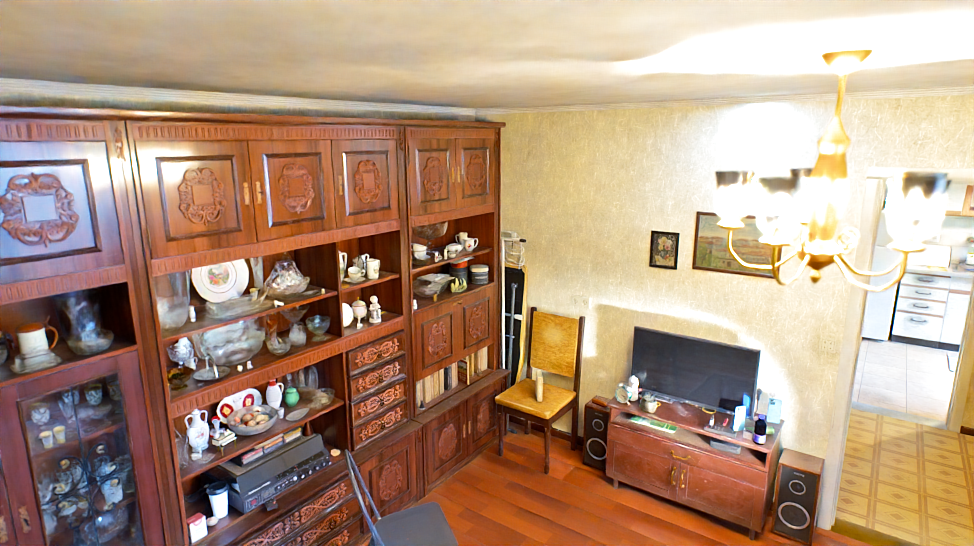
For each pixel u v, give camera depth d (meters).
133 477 2.238
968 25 1.170
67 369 2.008
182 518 2.424
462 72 1.878
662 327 3.744
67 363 2.008
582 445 4.273
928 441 4.333
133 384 2.190
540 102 3.566
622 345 3.938
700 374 3.418
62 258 1.951
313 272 3.058
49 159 1.887
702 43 1.335
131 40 1.247
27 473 1.954
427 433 3.615
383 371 3.295
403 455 3.450
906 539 3.297
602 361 4.054
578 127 3.830
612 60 1.615
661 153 3.537
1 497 1.905
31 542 1.991
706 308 3.552
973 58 1.701
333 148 2.809
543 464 4.040
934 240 6.391
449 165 3.546
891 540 3.280
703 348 3.378
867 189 2.946
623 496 3.680
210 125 2.301
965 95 2.675
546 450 3.873
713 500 3.332
